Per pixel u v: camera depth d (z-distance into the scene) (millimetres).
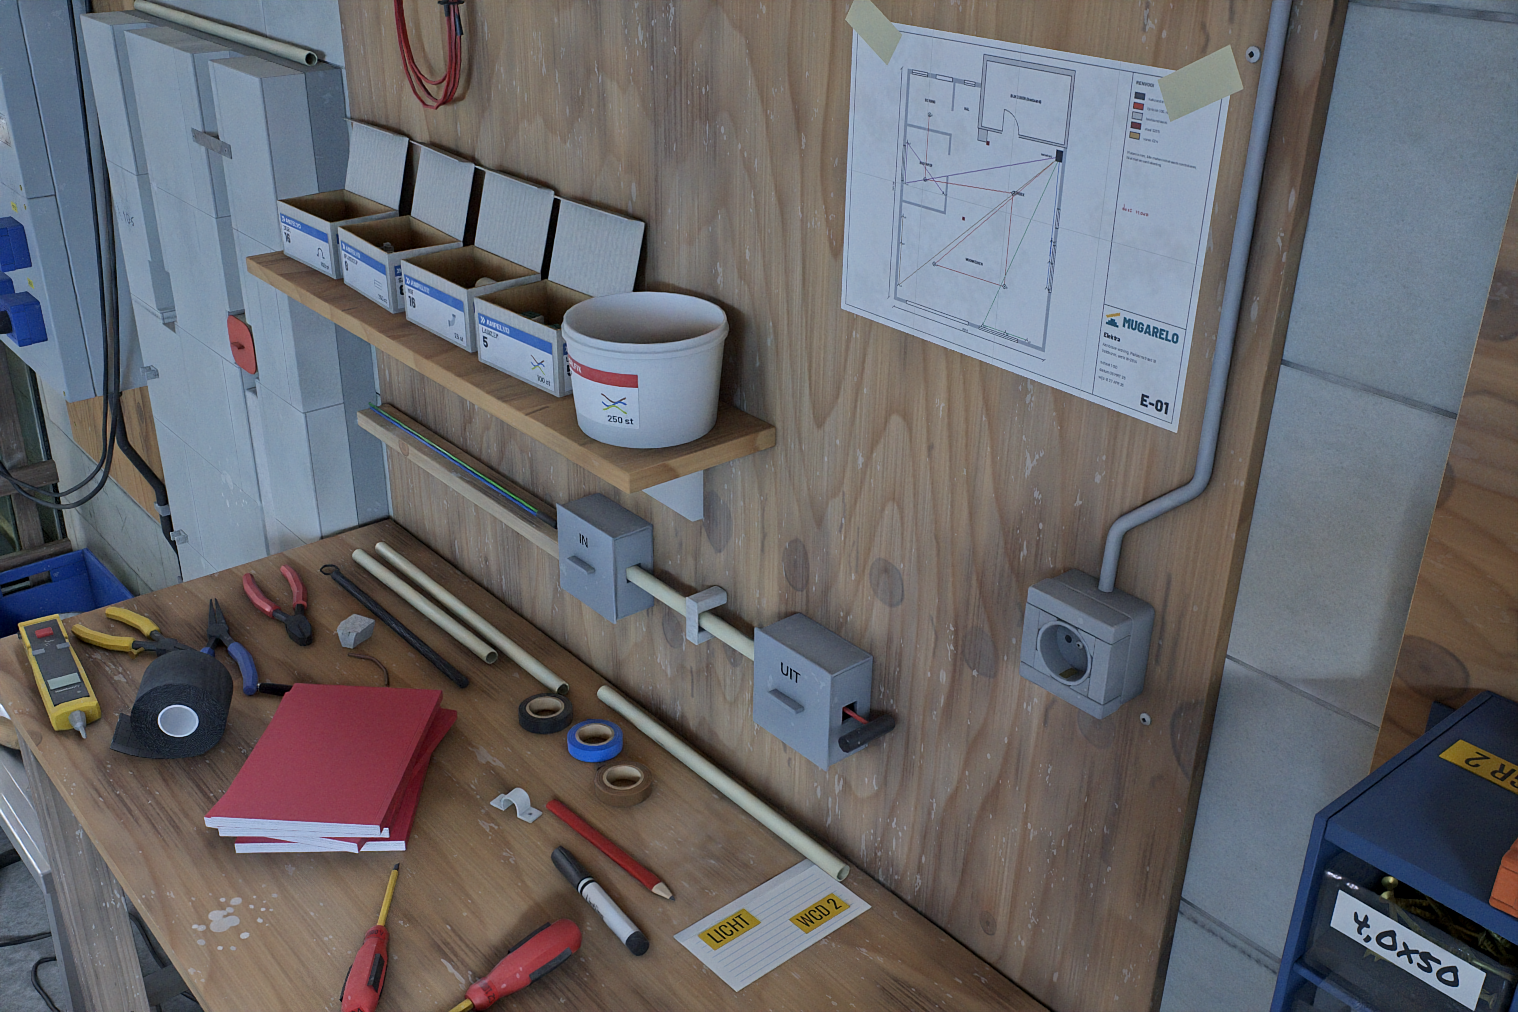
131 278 2167
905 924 1211
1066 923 1093
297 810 1266
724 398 1242
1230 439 863
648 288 1283
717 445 1161
